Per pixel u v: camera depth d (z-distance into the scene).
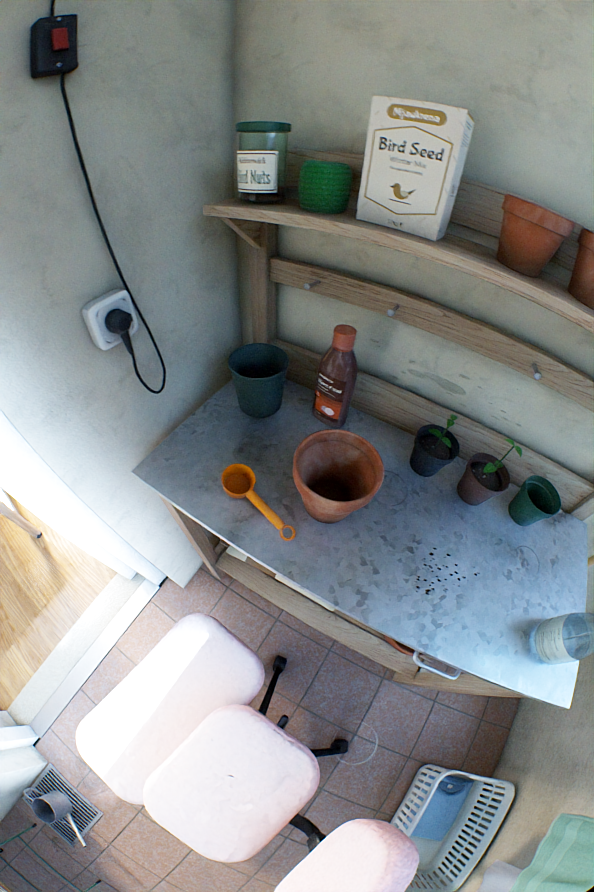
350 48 0.239
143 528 0.776
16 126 0.162
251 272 0.591
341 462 0.529
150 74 0.237
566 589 0.432
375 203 0.326
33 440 0.400
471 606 0.429
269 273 0.585
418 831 0.557
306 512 0.534
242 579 1.043
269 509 0.508
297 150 0.382
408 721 0.884
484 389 0.540
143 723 0.594
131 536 0.740
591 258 0.222
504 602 0.429
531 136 0.226
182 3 0.160
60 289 0.340
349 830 0.319
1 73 0.094
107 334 0.426
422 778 0.682
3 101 0.126
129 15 0.136
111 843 0.462
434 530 0.518
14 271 0.271
